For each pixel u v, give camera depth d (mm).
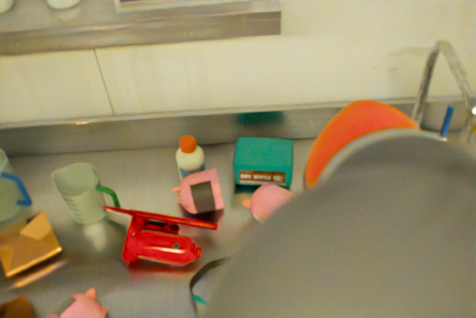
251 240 179
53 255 1108
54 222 1164
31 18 848
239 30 817
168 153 1282
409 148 335
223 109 1227
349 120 513
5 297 1047
